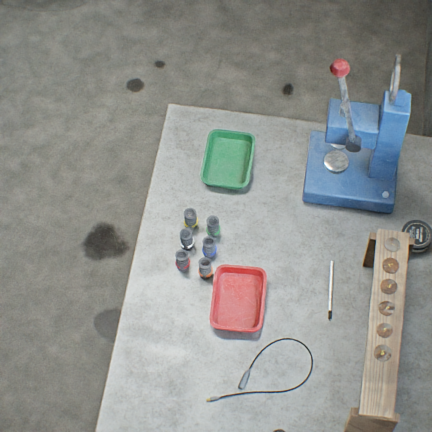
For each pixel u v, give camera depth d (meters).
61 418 2.922
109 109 3.473
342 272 2.145
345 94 1.877
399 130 2.007
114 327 3.064
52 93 3.517
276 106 3.459
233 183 2.260
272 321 2.094
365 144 2.060
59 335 3.055
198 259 2.171
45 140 3.417
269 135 2.326
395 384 1.852
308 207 2.227
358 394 2.007
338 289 2.126
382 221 2.205
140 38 3.630
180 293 2.132
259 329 2.086
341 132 2.035
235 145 2.311
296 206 2.229
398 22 3.640
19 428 2.908
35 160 3.377
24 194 3.311
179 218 2.223
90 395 2.956
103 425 1.990
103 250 3.198
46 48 3.623
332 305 2.108
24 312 3.097
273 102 3.468
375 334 1.904
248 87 3.503
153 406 2.008
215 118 2.354
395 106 1.960
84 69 3.566
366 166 2.219
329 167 2.206
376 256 1.987
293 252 2.173
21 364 3.010
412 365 2.034
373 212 2.216
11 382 2.981
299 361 2.047
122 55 3.593
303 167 2.280
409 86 3.490
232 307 2.109
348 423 1.896
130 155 3.375
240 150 2.304
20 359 3.018
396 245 1.995
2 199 3.304
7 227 3.250
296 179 2.264
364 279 2.135
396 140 2.043
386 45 3.585
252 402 2.006
